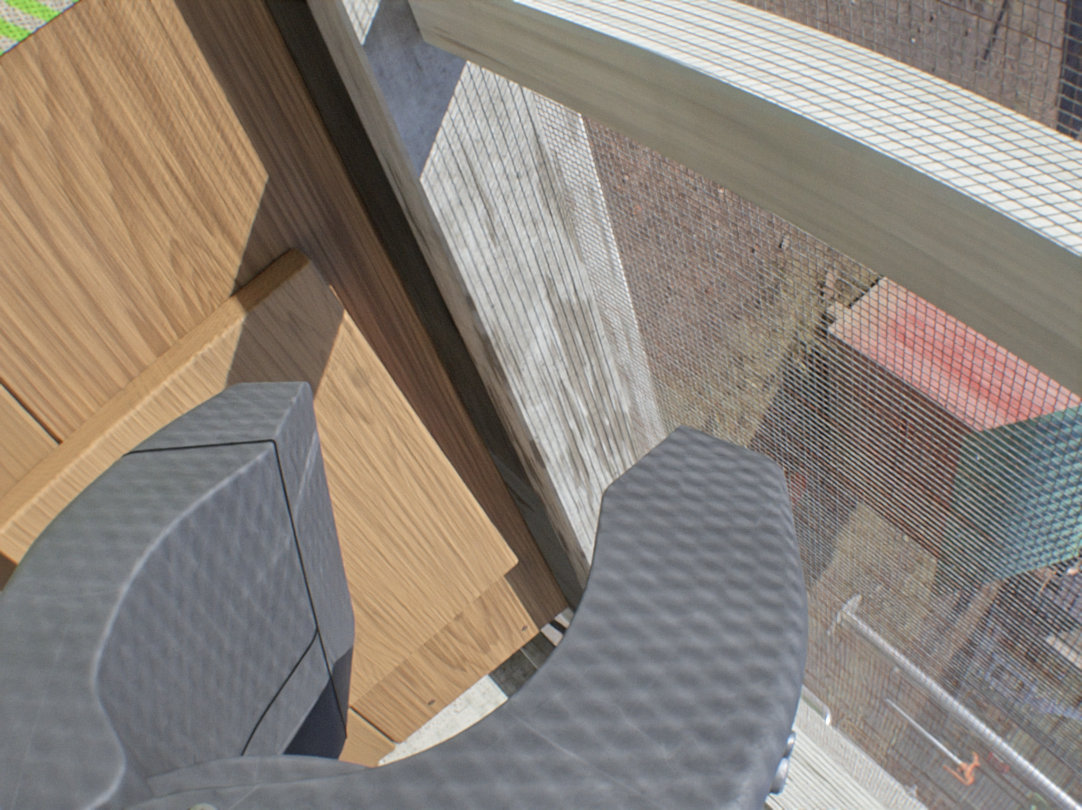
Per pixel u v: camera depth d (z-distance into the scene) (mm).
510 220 434
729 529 108
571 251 471
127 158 337
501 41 297
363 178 700
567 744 78
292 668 136
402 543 540
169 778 86
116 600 90
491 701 1996
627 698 82
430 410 525
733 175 241
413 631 595
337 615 160
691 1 249
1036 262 167
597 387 546
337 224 420
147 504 105
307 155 390
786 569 102
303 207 403
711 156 243
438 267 451
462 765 76
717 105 225
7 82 288
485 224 426
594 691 83
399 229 711
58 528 100
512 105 397
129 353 385
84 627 86
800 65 217
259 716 129
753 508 113
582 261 480
